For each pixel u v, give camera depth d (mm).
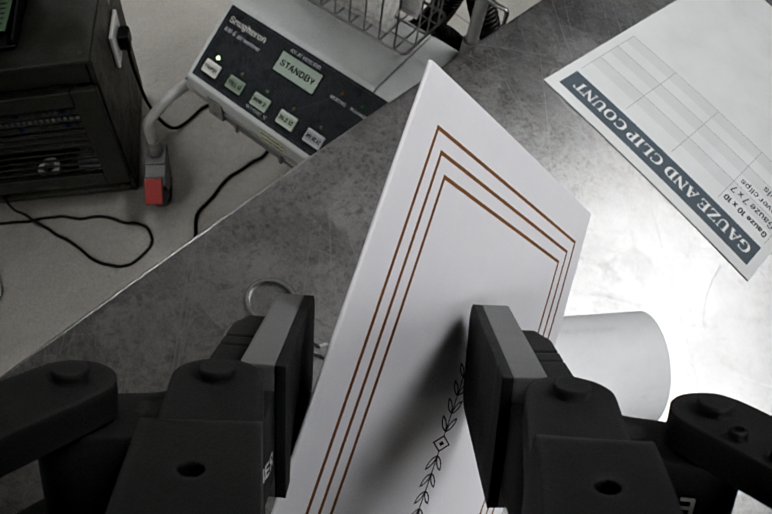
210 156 1443
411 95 468
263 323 104
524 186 140
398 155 109
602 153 459
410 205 112
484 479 95
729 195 450
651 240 422
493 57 500
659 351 309
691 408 76
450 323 124
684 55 530
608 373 301
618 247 416
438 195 118
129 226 1319
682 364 373
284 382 88
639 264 410
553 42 518
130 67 1369
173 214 1349
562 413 76
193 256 377
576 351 305
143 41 1615
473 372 116
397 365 113
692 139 476
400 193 110
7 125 1203
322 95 1072
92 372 76
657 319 389
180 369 81
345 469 104
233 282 372
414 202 113
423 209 115
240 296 367
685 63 524
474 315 120
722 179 458
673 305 396
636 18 551
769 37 565
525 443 73
